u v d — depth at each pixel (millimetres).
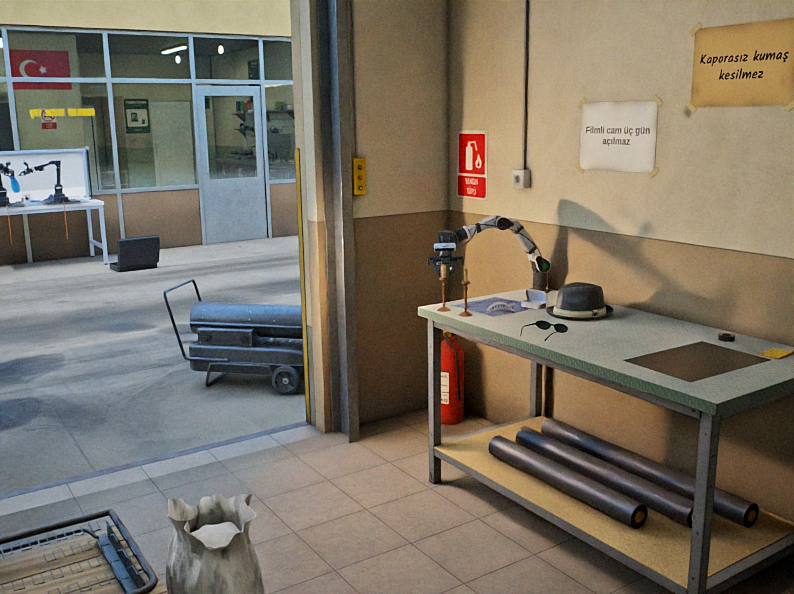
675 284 3092
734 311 2889
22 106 12305
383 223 4050
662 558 2547
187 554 2363
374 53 3848
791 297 2696
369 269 4052
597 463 3061
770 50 2638
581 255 3492
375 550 2962
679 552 2580
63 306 7038
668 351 2668
